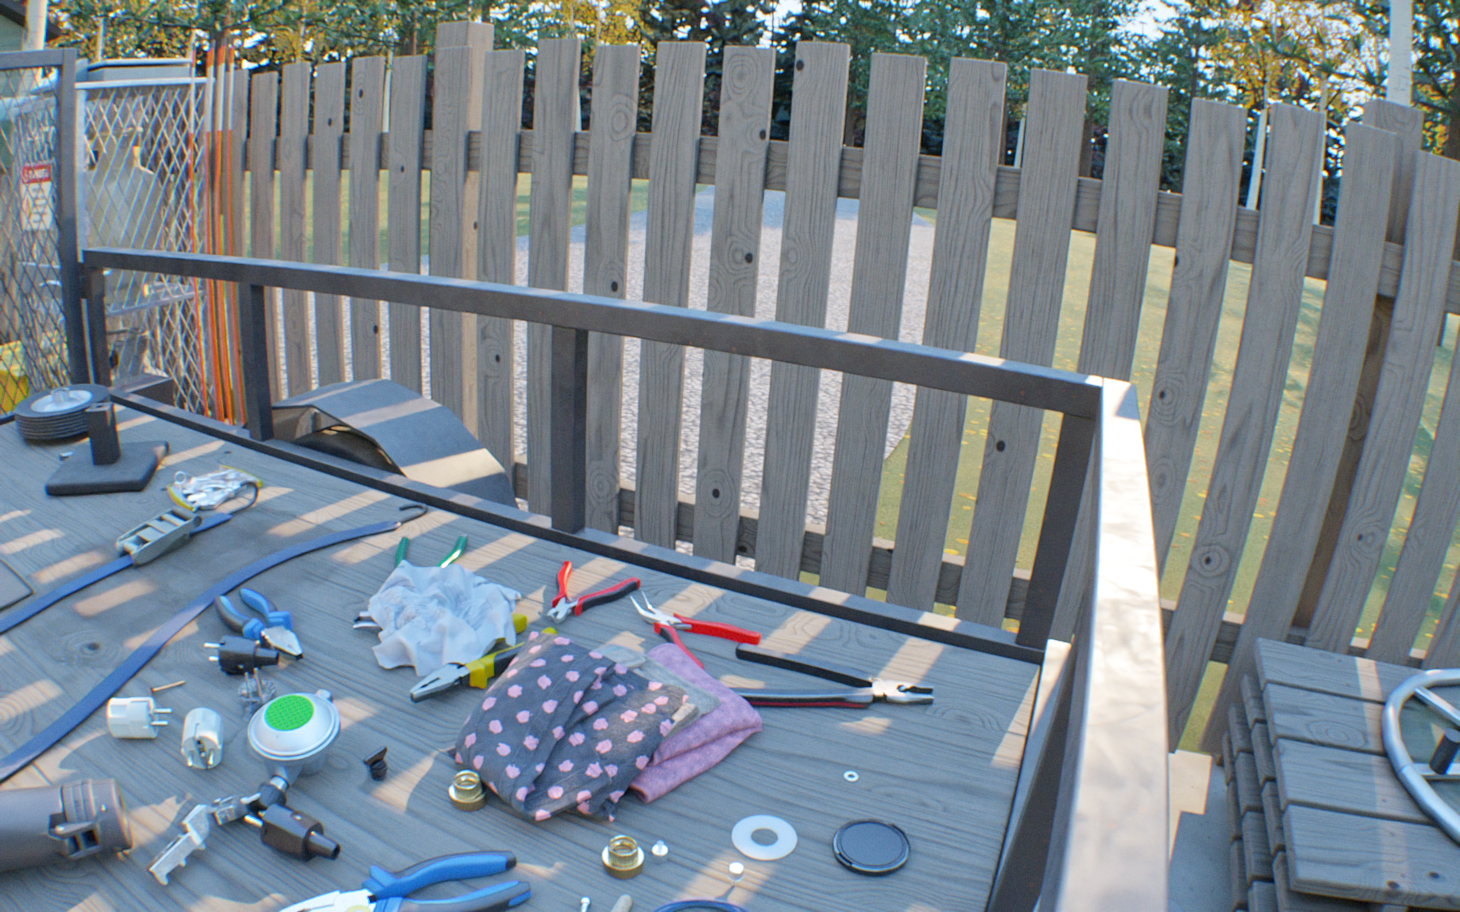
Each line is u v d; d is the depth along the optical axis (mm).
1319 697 1114
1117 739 295
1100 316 1310
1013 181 1318
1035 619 906
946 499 1494
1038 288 1335
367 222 1805
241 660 742
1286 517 1271
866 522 1562
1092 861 236
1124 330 1301
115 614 809
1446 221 1036
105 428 1118
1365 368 1202
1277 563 1295
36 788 470
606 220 1585
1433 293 1076
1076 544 1426
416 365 1858
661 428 1665
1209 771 1467
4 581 813
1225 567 1334
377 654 822
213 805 579
